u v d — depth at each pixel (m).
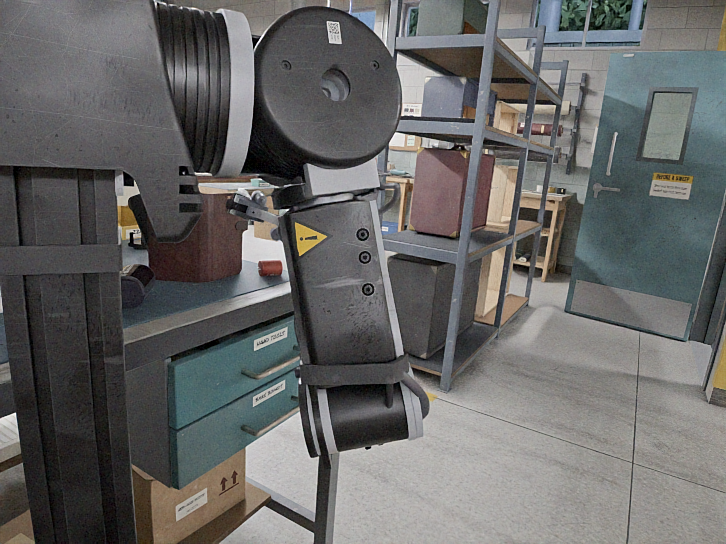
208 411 0.761
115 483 0.306
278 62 0.273
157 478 0.758
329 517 1.248
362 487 1.672
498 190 3.503
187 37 0.250
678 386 2.696
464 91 2.482
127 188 1.326
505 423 2.170
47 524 0.293
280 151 0.295
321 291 0.310
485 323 3.292
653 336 3.536
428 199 2.643
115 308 0.280
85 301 0.279
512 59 2.317
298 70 0.278
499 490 1.711
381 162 2.387
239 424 0.834
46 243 0.255
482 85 2.071
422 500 1.631
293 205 0.357
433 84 2.559
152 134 0.243
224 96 0.260
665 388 2.658
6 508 1.411
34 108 0.217
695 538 1.527
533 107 2.861
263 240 1.250
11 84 0.211
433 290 2.469
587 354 3.079
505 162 5.602
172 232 0.260
